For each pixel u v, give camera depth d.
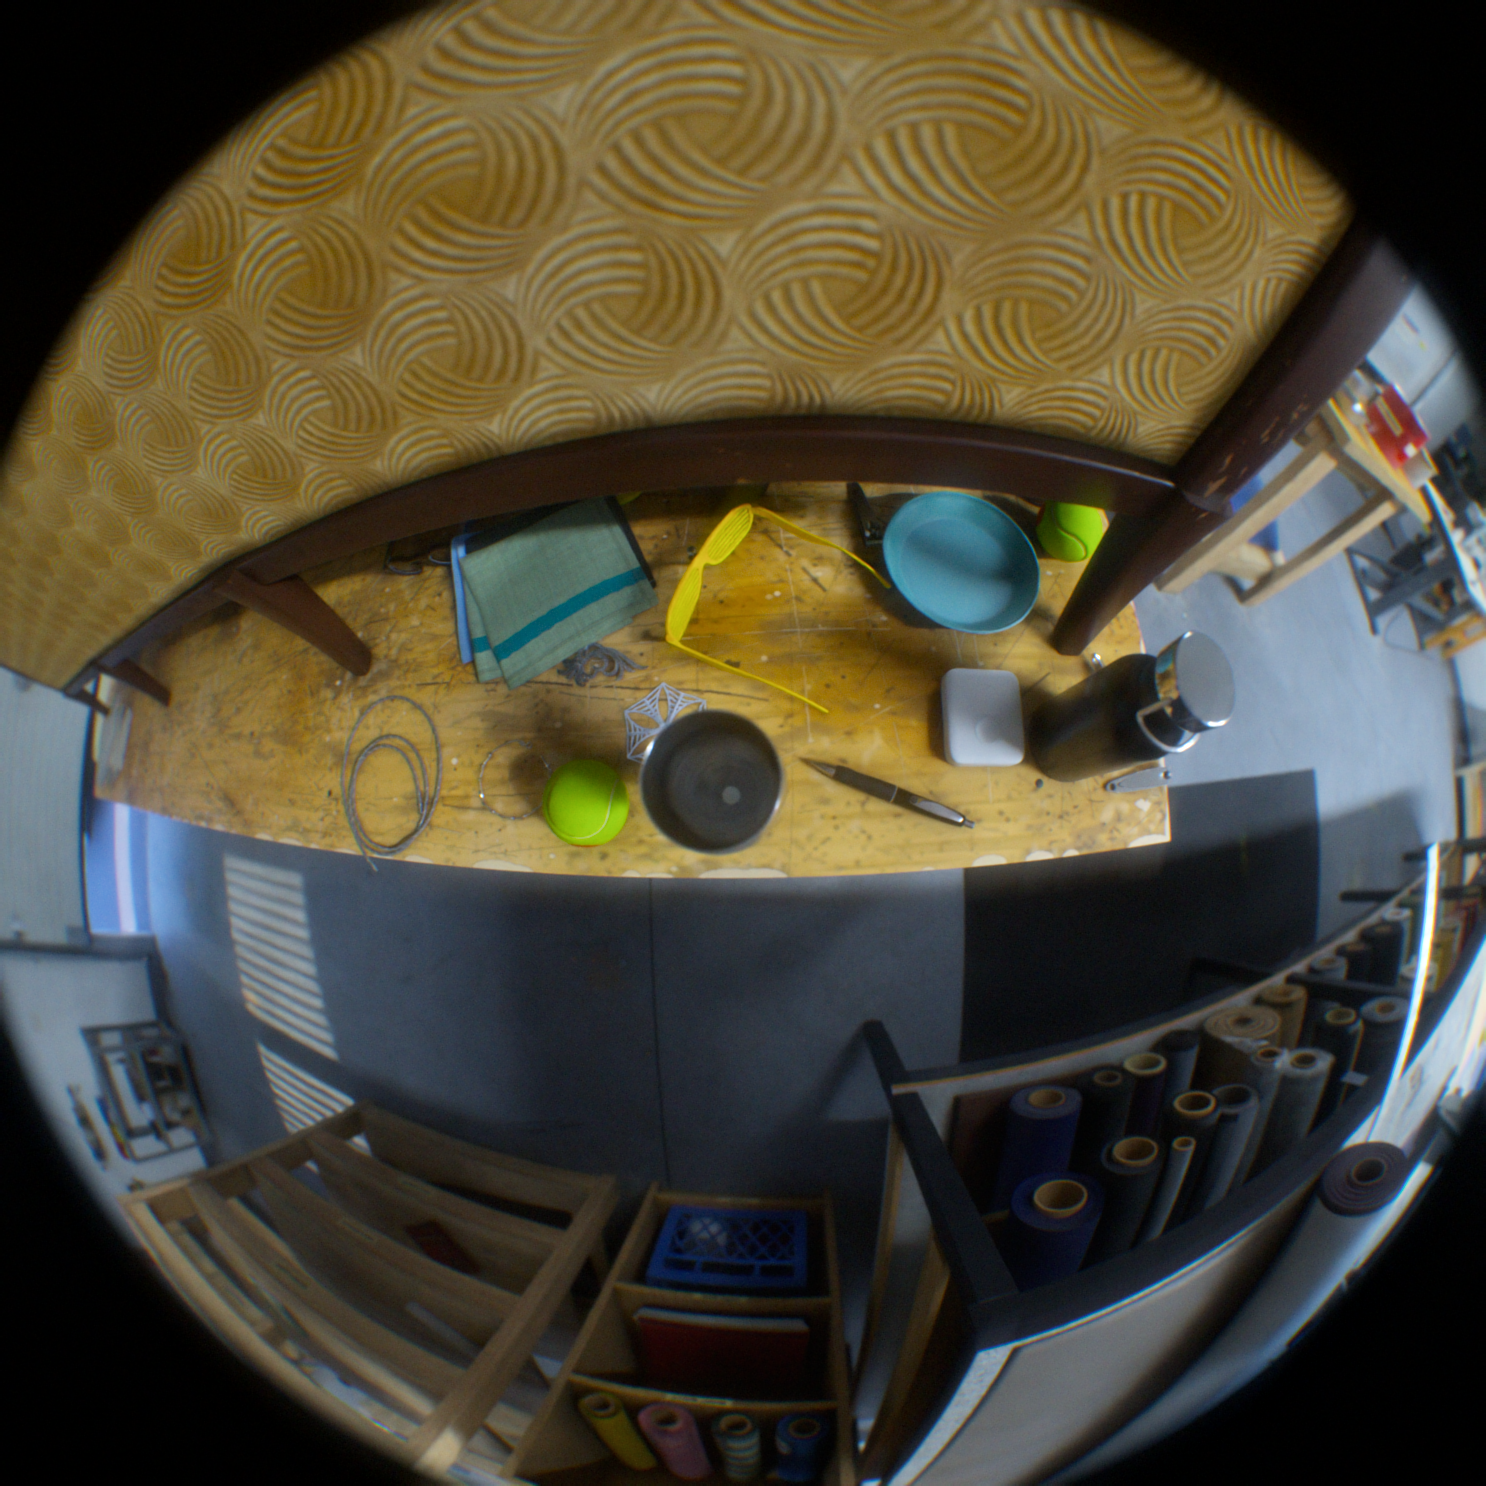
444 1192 0.699
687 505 0.450
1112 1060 0.611
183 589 0.236
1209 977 0.916
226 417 0.113
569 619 0.422
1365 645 1.034
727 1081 0.992
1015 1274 0.254
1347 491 1.192
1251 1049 0.434
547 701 0.421
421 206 0.068
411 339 0.127
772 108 0.058
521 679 0.423
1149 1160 0.278
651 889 1.092
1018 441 0.202
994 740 0.373
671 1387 0.408
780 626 0.419
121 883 1.250
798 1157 0.938
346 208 0.052
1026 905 1.018
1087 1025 0.940
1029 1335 0.133
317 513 0.218
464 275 0.106
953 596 0.409
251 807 0.430
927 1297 0.294
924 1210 0.582
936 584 0.413
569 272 0.117
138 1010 0.845
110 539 0.120
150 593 0.213
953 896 1.043
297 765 0.433
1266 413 0.114
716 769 0.327
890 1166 0.593
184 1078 0.895
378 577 0.471
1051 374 0.157
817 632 0.415
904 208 0.093
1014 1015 0.968
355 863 1.152
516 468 0.220
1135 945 0.967
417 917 1.111
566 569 0.432
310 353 0.109
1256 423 0.123
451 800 0.410
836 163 0.078
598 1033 1.031
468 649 0.435
